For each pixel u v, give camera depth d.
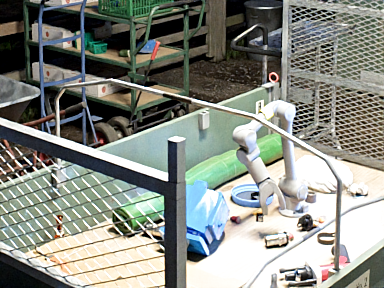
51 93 6.066
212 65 7.821
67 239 2.997
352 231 3.299
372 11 3.819
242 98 4.006
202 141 3.808
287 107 3.300
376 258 2.502
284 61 4.172
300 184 3.408
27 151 5.655
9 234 3.011
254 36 7.937
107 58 5.563
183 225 1.978
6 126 2.332
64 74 5.884
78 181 3.242
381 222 3.377
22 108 4.979
